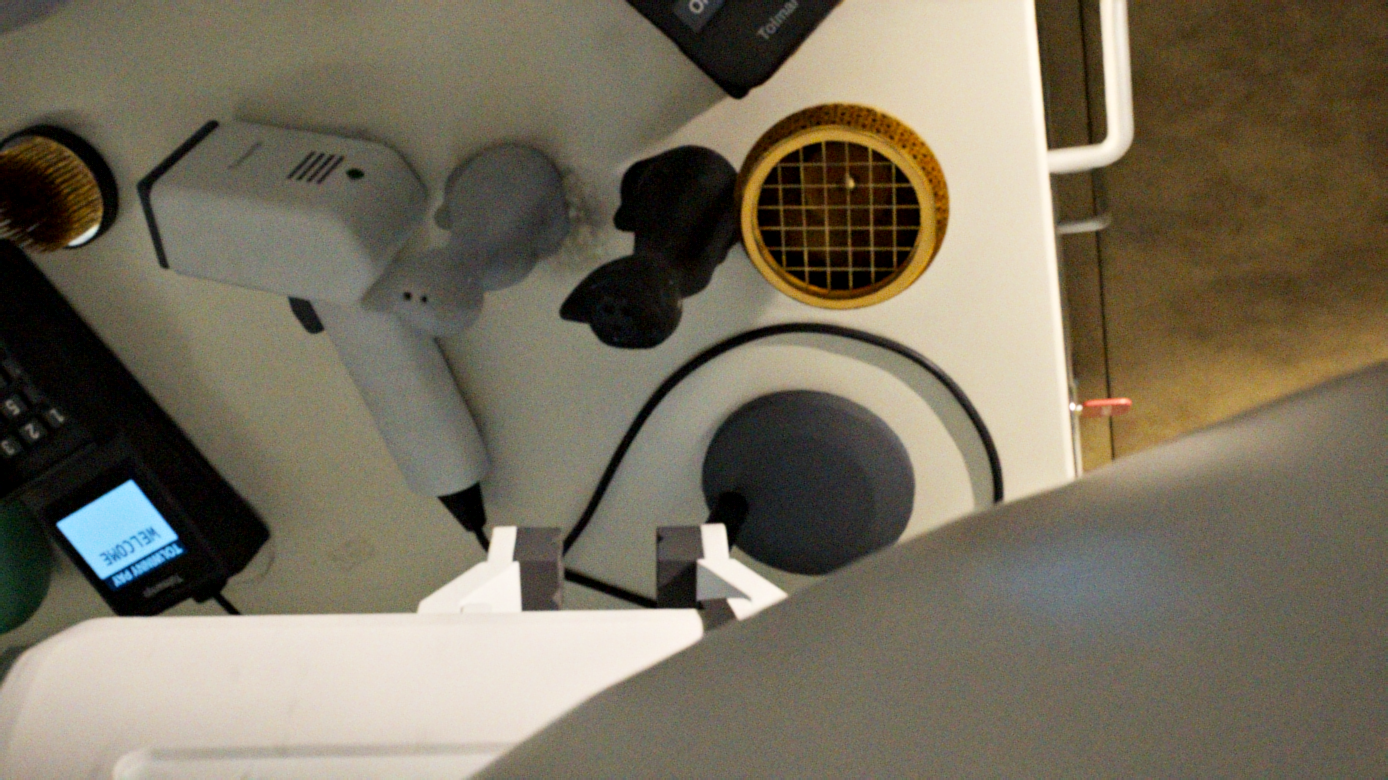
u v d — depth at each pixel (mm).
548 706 214
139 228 586
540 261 553
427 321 454
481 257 479
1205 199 1440
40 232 567
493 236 488
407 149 540
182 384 625
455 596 257
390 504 636
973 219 506
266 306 593
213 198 494
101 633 230
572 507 614
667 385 566
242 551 636
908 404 552
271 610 688
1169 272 1488
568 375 579
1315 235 1435
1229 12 1341
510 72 515
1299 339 1496
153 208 503
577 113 517
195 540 622
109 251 596
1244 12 1338
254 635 230
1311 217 1426
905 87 486
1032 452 551
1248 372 1528
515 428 599
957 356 536
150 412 626
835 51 485
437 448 571
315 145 525
